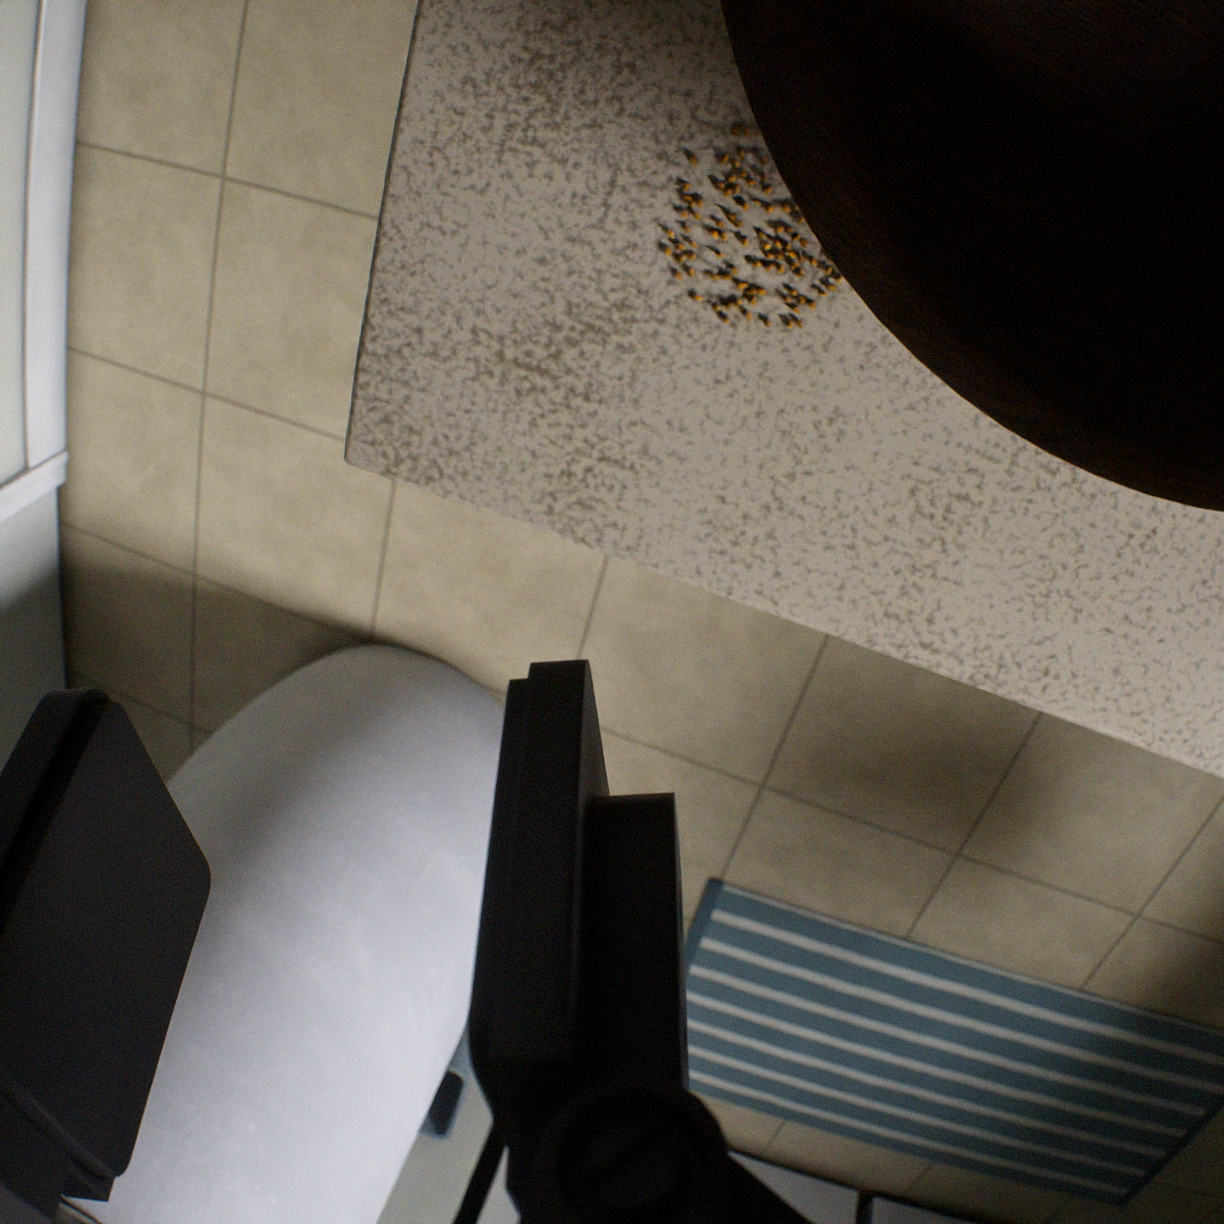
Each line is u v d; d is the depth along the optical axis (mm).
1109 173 239
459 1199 1656
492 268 311
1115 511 301
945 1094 1750
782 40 201
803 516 327
